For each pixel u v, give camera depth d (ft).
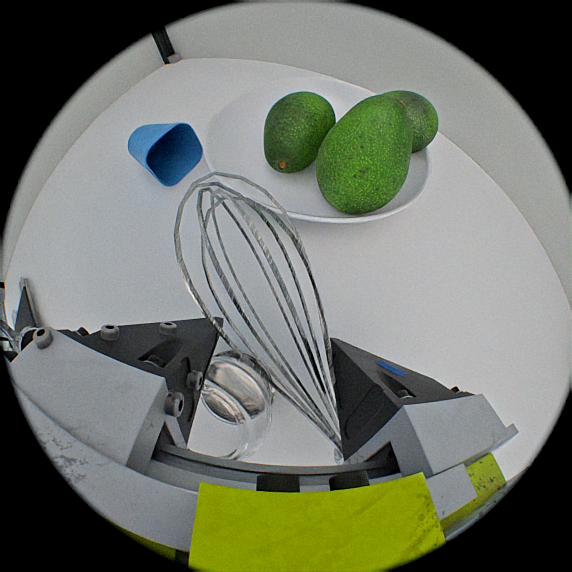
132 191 0.650
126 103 0.800
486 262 0.602
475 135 0.563
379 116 0.278
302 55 0.687
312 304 0.581
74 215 0.648
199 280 0.592
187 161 0.654
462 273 0.595
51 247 0.627
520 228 0.634
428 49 0.323
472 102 0.424
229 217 0.621
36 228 0.657
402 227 0.617
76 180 0.689
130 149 0.532
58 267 0.607
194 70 0.824
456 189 0.649
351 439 0.199
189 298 0.584
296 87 0.595
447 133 0.681
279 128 0.454
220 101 0.727
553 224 0.473
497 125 0.417
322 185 0.460
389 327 0.571
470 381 0.537
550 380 0.503
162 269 0.598
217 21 0.488
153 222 0.624
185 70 0.835
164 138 0.638
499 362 0.543
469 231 0.620
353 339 0.567
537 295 0.581
